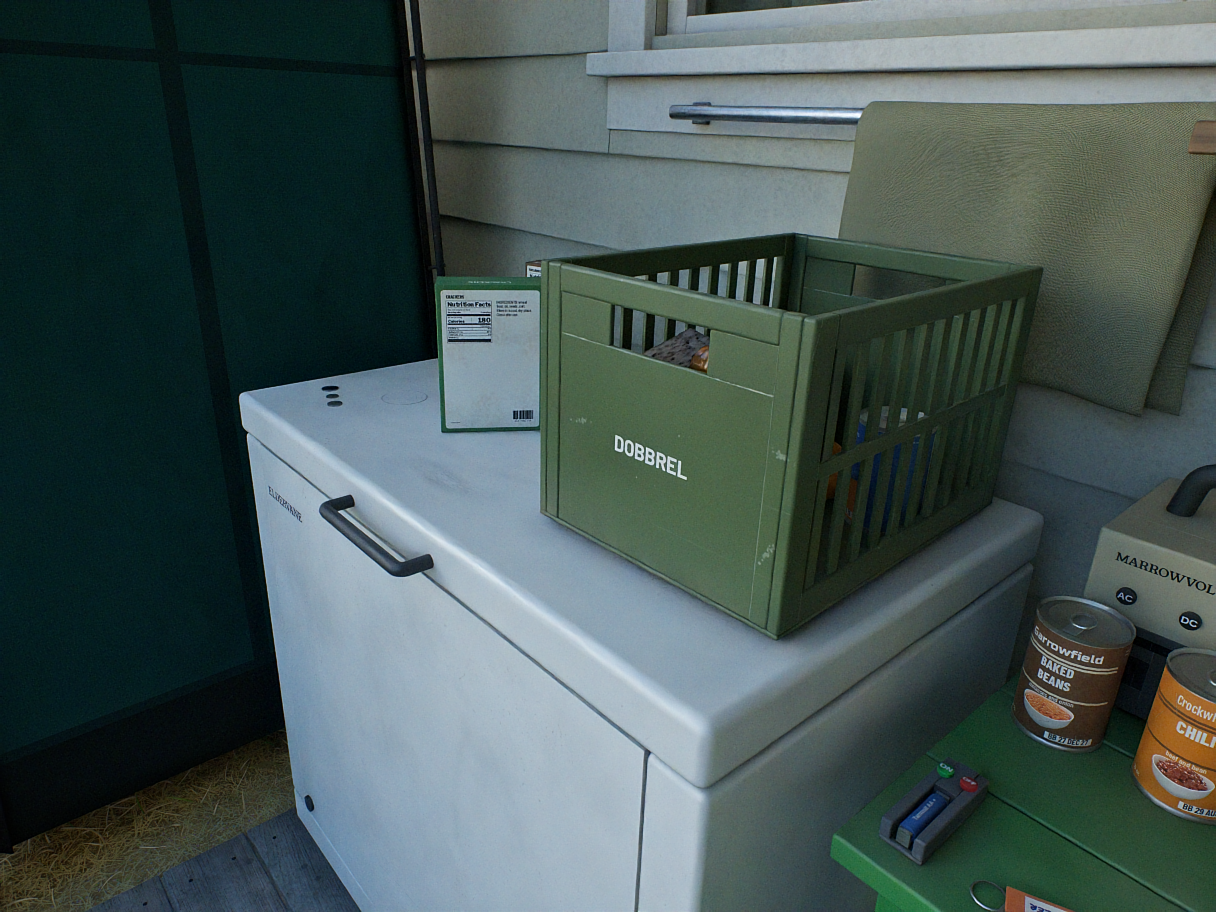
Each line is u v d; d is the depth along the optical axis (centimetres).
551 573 76.7
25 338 124.0
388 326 162.5
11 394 124.7
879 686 75.1
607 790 69.9
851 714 72.8
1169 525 75.5
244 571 155.9
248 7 132.4
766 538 64.2
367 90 148.1
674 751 60.9
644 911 69.7
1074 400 98.4
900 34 105.1
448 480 95.3
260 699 164.9
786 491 61.8
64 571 135.6
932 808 62.8
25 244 121.1
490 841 90.1
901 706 80.2
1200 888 59.3
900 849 61.2
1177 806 65.4
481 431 110.2
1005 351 82.3
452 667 87.8
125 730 148.8
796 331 57.9
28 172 119.2
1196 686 63.4
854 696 72.4
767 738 63.7
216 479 148.1
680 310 65.3
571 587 74.5
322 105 143.7
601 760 69.6
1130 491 95.4
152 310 134.4
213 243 137.8
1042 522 92.2
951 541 85.2
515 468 99.2
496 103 170.0
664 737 61.4
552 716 74.2
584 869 75.8
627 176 146.7
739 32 123.1
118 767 149.6
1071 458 99.6
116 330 131.7
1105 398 87.3
